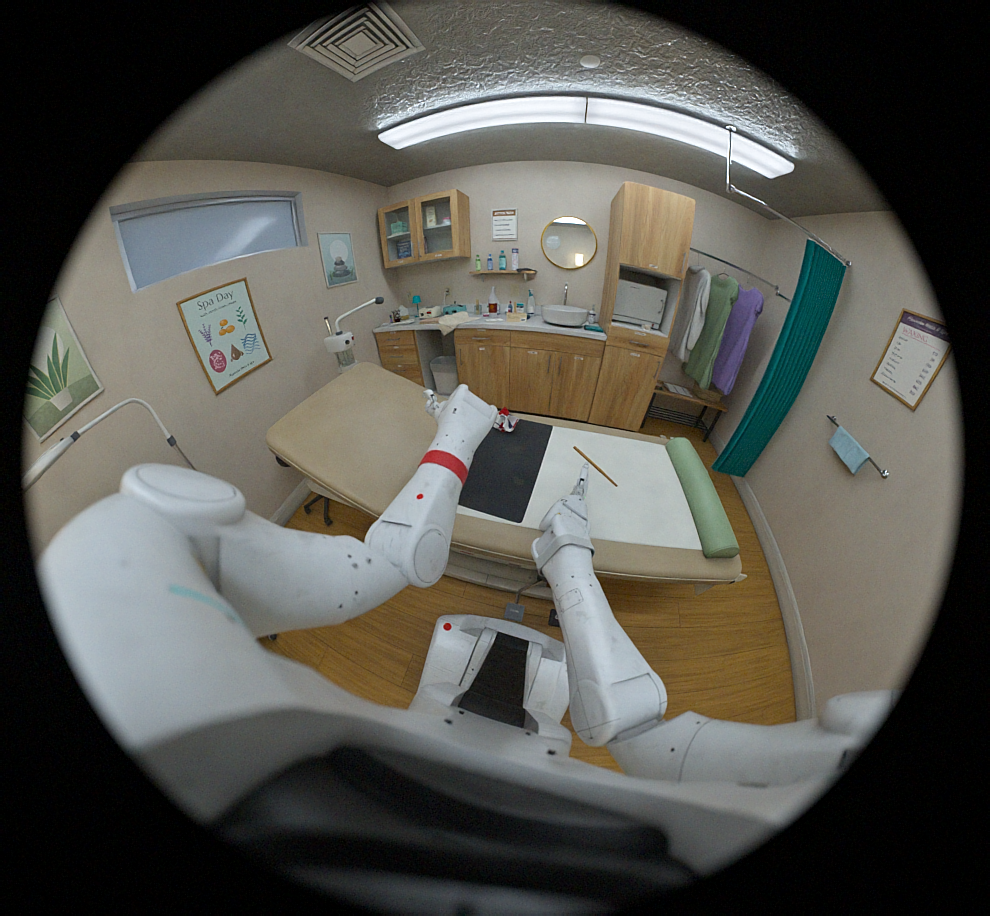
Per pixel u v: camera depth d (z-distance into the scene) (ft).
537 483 2.600
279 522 4.357
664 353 4.801
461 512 2.336
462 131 2.181
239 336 2.720
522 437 3.193
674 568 1.744
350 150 2.033
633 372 5.412
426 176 4.144
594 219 4.320
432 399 2.040
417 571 0.850
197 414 2.269
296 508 4.876
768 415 3.452
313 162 1.939
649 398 5.712
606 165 3.070
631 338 4.871
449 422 1.366
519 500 2.421
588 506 2.344
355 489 2.299
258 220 2.056
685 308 4.610
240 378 2.990
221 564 0.261
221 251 1.735
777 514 3.300
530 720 0.705
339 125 1.201
